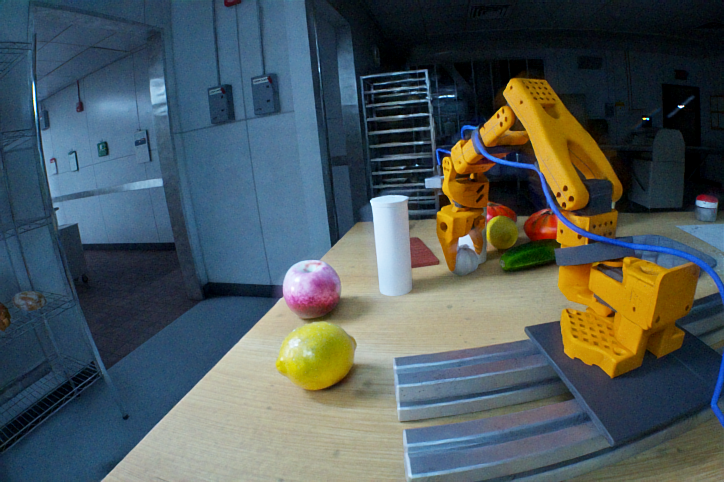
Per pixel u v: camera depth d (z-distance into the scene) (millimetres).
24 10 1125
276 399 301
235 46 2221
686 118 5791
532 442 177
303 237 2481
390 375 324
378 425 261
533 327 291
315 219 2421
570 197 254
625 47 5082
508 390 258
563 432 178
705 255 431
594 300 263
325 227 2419
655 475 153
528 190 4597
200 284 2701
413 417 260
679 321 252
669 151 3343
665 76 5161
